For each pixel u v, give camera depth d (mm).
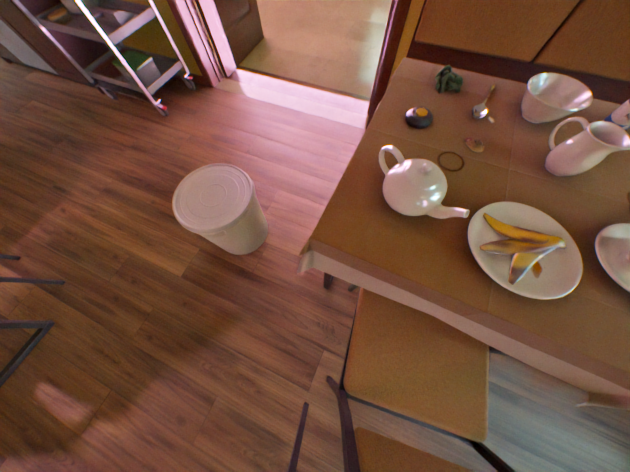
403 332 625
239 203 904
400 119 563
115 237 1297
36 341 1060
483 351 599
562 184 467
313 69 1911
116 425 928
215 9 1578
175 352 1035
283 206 1347
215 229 854
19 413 957
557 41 822
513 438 869
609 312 362
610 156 493
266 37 2151
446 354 599
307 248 479
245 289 1146
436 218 443
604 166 482
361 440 385
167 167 1507
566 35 802
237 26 1798
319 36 2127
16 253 1276
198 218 881
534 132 530
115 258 1242
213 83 1831
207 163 1510
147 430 918
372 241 428
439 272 398
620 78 838
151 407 950
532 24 812
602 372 364
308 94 1776
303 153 1518
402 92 606
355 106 1698
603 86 902
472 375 577
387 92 608
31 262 1249
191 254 1237
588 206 443
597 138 431
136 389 979
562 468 830
